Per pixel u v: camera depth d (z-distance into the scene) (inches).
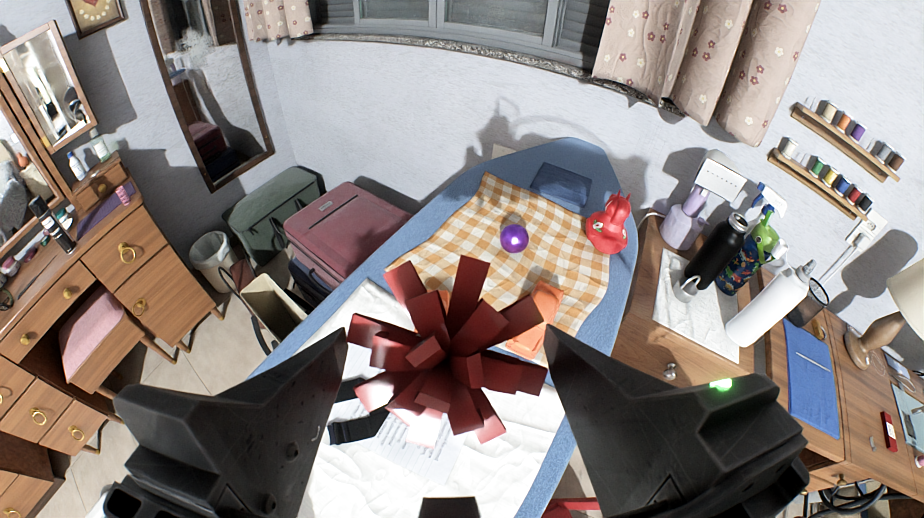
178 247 50.44
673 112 23.29
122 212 26.86
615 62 21.97
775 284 15.46
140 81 31.00
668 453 2.01
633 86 22.31
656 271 24.87
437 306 4.21
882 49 7.07
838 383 13.80
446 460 10.81
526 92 31.74
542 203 21.52
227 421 2.07
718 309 21.97
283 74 51.66
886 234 12.89
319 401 3.70
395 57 37.37
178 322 40.20
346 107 48.68
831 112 12.52
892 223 12.02
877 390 11.98
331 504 9.29
